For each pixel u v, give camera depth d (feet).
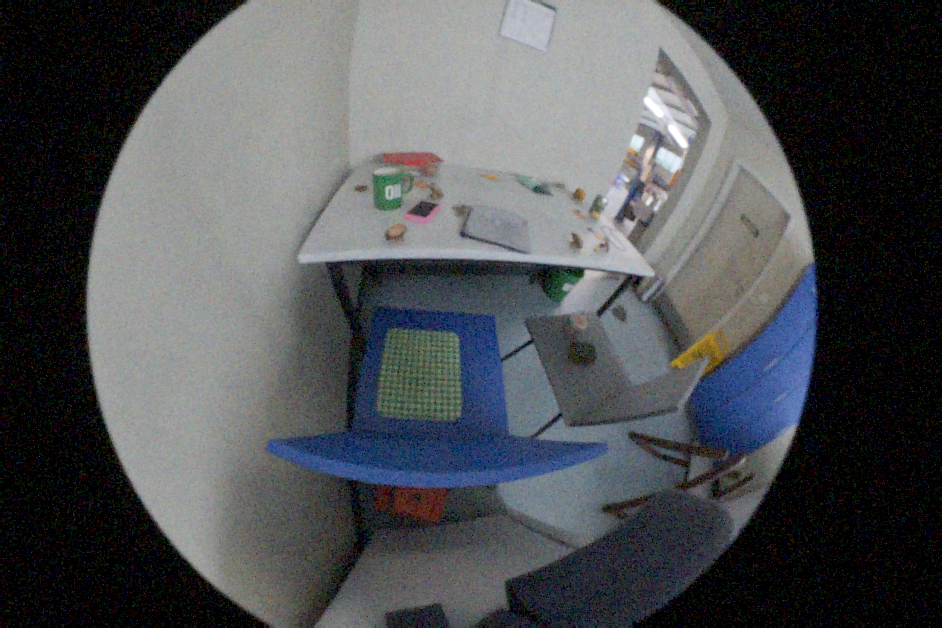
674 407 0.677
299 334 1.448
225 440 0.437
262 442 0.710
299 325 1.459
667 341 4.657
